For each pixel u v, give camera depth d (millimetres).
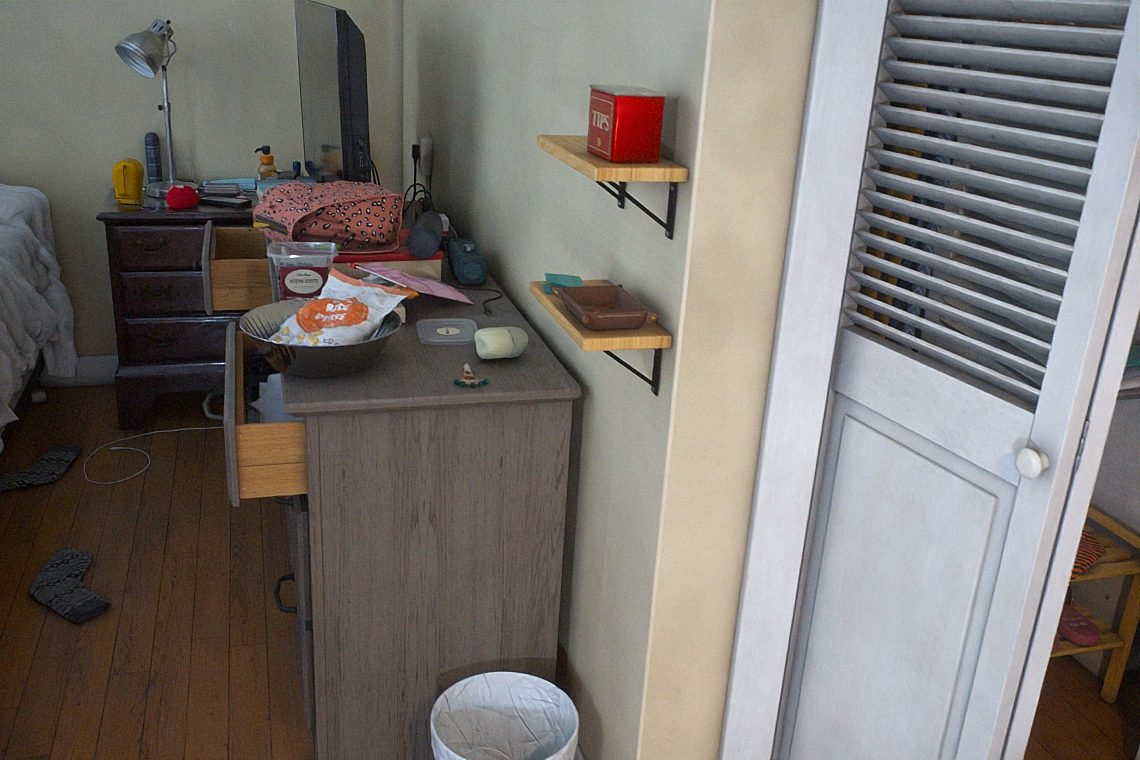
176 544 2808
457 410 1760
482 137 2550
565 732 1851
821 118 1349
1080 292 1152
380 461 1754
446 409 1754
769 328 1463
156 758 2051
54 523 2875
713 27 1286
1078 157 1160
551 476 1857
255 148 3703
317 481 1734
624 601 1701
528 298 2199
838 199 1398
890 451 1451
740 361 1468
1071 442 1198
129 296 3329
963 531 1348
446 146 3012
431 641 1909
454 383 1769
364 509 1777
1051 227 1193
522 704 1915
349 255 2266
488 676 1899
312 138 3054
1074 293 1159
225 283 2695
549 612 1960
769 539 1569
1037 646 1306
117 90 3514
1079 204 1151
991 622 1316
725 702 1687
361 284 1937
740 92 1327
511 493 1847
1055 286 1277
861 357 1477
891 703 1506
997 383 1291
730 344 1454
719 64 1305
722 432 1501
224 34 3546
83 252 3664
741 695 1665
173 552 2769
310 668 1903
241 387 1874
